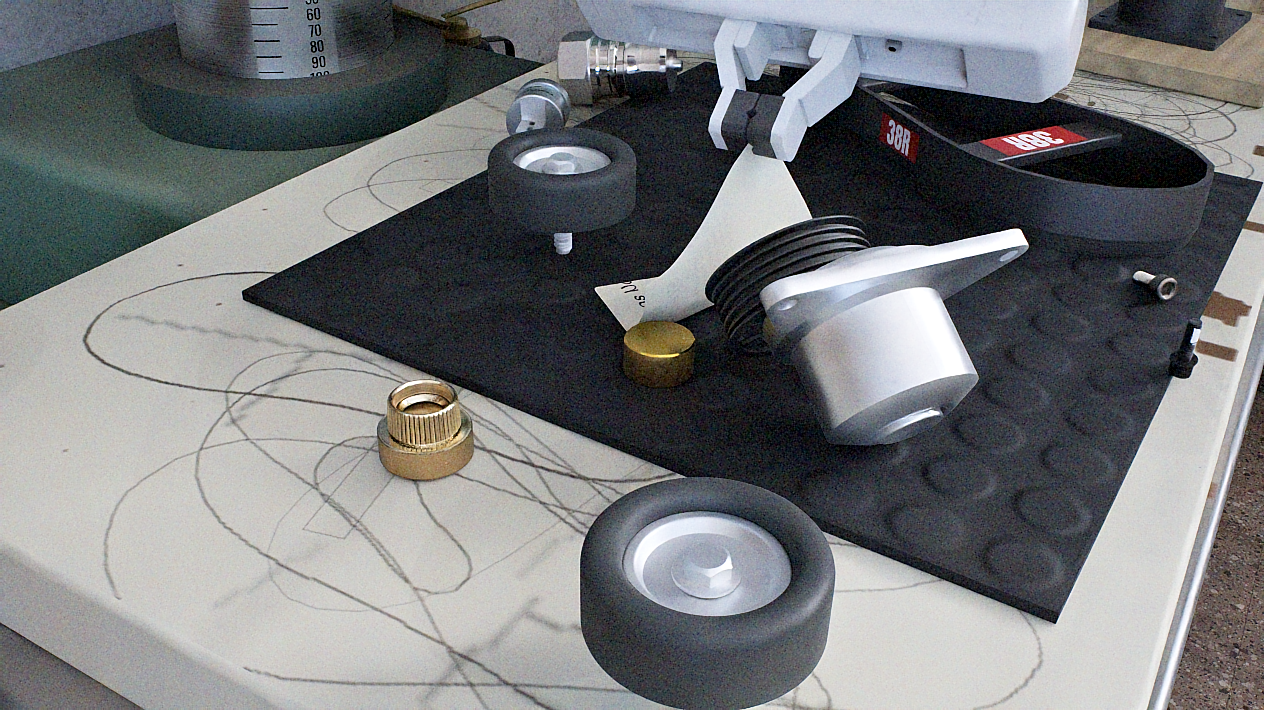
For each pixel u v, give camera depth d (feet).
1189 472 1.262
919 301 1.164
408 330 1.448
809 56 1.422
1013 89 1.383
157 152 2.386
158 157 2.363
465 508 1.181
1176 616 1.261
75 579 1.079
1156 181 1.823
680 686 0.854
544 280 1.568
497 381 1.354
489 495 1.199
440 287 1.544
